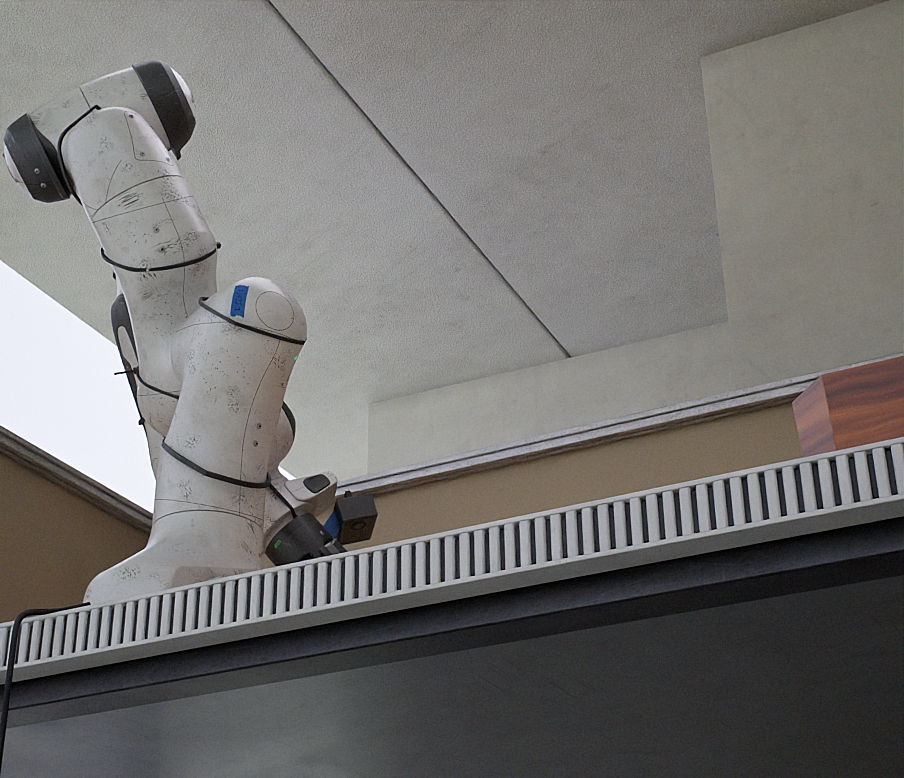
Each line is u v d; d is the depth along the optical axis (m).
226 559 1.492
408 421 4.394
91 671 1.365
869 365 1.706
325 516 2.957
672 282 3.910
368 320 4.069
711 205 3.615
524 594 1.194
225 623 1.267
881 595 1.275
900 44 2.960
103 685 1.352
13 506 2.757
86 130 1.660
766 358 2.803
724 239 2.948
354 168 3.485
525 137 3.388
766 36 3.102
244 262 3.823
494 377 4.329
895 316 2.727
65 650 1.335
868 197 2.850
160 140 1.695
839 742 1.662
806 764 1.741
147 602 1.318
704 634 1.357
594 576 1.173
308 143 3.404
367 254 3.793
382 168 3.486
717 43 3.120
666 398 4.061
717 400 2.633
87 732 1.621
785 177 2.947
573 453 2.757
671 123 3.346
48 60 3.160
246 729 1.613
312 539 1.895
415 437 4.361
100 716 1.570
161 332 1.659
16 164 1.739
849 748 1.683
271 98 3.268
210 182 3.530
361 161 3.462
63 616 1.354
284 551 1.895
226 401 1.567
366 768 1.751
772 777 1.791
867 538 1.085
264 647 1.288
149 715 1.568
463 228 3.704
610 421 2.713
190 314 1.683
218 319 1.567
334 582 1.233
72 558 2.867
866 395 1.696
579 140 3.398
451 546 1.195
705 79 3.128
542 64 3.175
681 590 1.136
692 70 3.193
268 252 3.784
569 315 4.050
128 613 1.319
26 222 3.669
